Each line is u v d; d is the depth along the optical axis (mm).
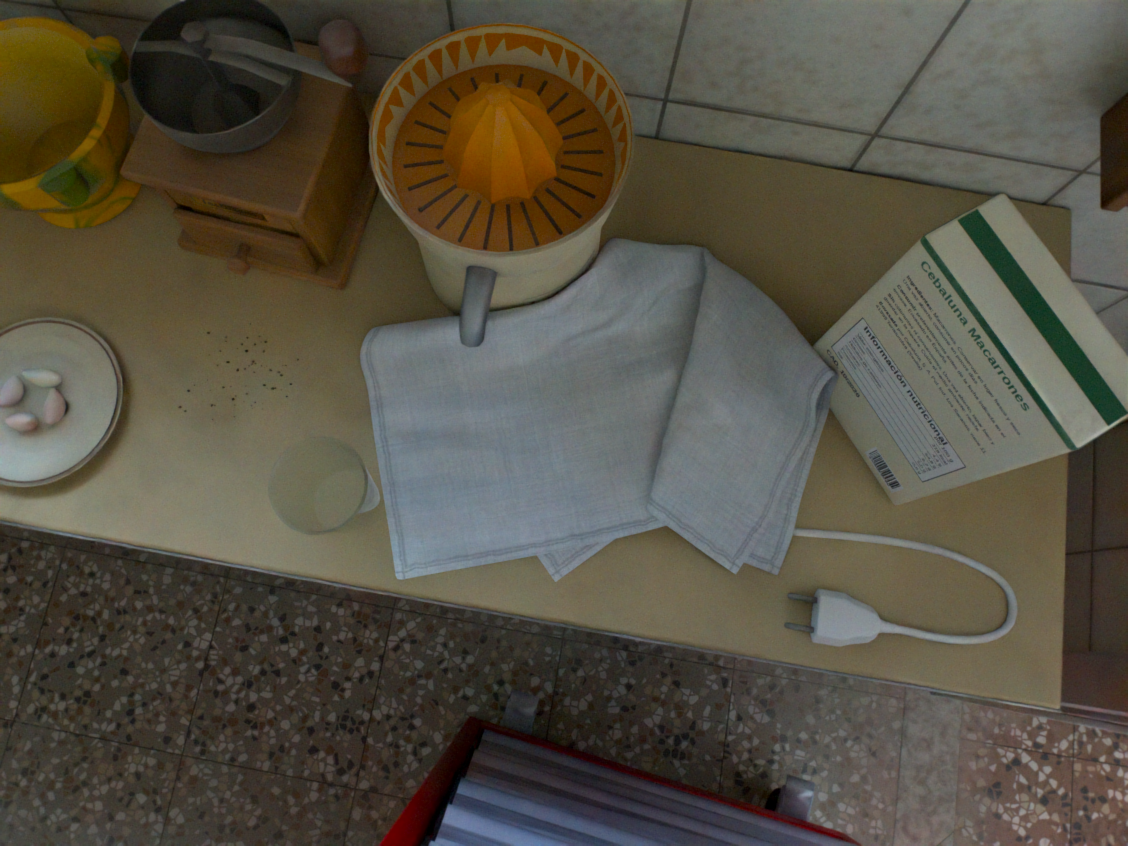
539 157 416
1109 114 477
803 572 520
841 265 571
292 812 1290
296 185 469
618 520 520
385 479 529
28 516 521
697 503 516
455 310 538
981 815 1302
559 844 592
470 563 517
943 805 1304
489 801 688
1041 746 1329
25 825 1278
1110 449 934
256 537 520
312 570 516
